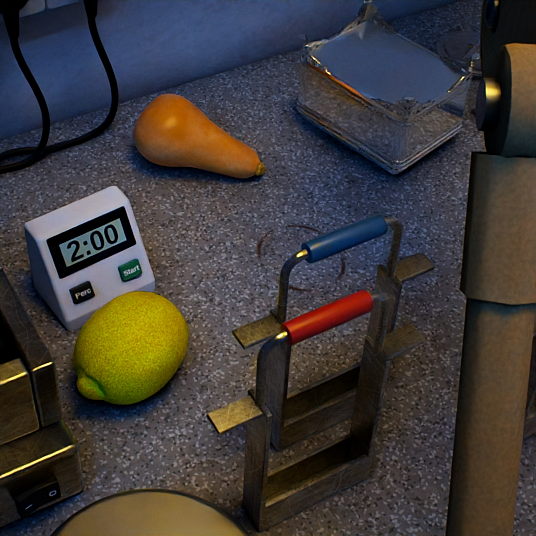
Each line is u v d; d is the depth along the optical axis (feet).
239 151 3.108
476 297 0.714
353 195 3.149
